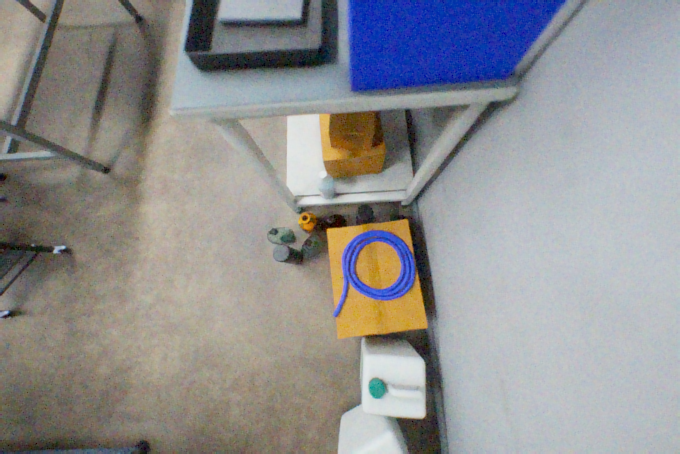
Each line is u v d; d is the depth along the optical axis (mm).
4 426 985
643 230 249
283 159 1237
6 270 982
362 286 802
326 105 402
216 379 1000
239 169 1231
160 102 1348
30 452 865
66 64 1438
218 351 1026
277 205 1177
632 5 248
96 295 1101
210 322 1056
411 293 809
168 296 1089
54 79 1413
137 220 1183
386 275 826
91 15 1529
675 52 218
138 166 1255
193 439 951
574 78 314
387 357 764
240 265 1112
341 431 840
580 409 332
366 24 289
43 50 1233
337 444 931
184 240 1150
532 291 409
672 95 221
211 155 1256
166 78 1388
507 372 490
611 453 293
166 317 1067
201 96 401
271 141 1264
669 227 228
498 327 512
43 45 1235
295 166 1048
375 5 269
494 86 387
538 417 411
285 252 865
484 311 565
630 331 266
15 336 1069
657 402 245
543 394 397
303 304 1061
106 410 986
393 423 796
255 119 1301
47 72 1428
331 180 877
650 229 243
